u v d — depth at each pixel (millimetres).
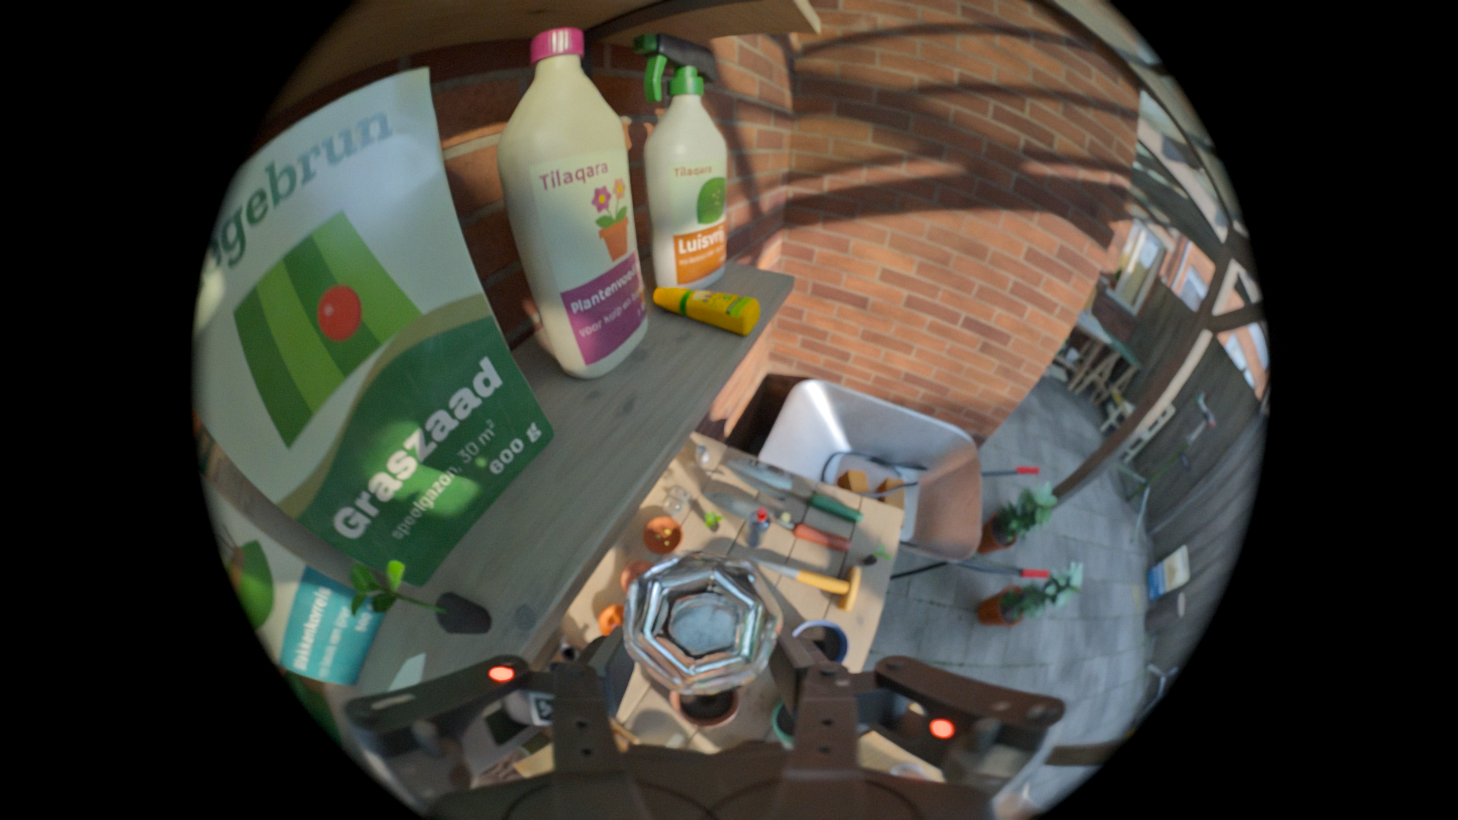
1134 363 1313
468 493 130
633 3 99
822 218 864
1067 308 582
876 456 1254
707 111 376
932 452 1146
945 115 476
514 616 104
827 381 1291
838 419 1282
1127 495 982
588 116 123
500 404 141
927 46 349
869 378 1178
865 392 1232
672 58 161
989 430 1022
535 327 282
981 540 1119
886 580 476
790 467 1075
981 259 687
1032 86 255
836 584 463
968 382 958
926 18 279
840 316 1067
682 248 285
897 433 1193
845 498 616
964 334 863
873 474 1208
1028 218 522
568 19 99
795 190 839
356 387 62
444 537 114
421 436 97
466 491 128
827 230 883
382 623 63
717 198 280
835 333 1123
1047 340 685
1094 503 1134
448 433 113
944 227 694
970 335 852
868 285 940
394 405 81
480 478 137
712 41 288
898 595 1075
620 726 266
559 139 114
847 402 1247
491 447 141
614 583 476
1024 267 615
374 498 72
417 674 51
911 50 382
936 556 721
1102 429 1601
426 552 101
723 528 572
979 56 289
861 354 1126
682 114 206
